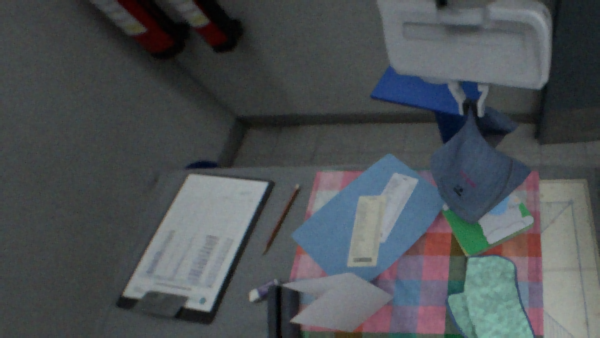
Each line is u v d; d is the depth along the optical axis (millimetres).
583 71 1250
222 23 1046
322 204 542
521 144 1699
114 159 1096
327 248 513
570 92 1354
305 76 1422
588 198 553
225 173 565
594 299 492
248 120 1681
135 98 1152
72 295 985
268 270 501
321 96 1545
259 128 1728
